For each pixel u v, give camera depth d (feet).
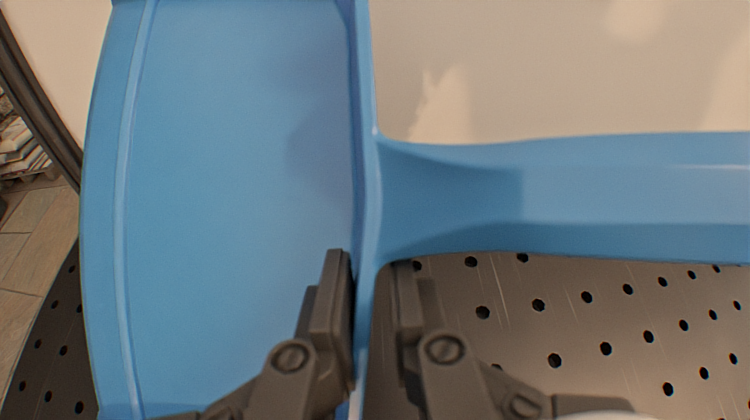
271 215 0.450
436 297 0.293
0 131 5.889
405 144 0.281
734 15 0.600
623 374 0.630
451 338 0.228
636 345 0.674
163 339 0.456
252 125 0.456
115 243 0.453
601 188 0.182
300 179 0.449
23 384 0.605
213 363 0.450
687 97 0.883
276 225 0.449
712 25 0.651
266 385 0.195
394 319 0.243
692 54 0.749
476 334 0.757
